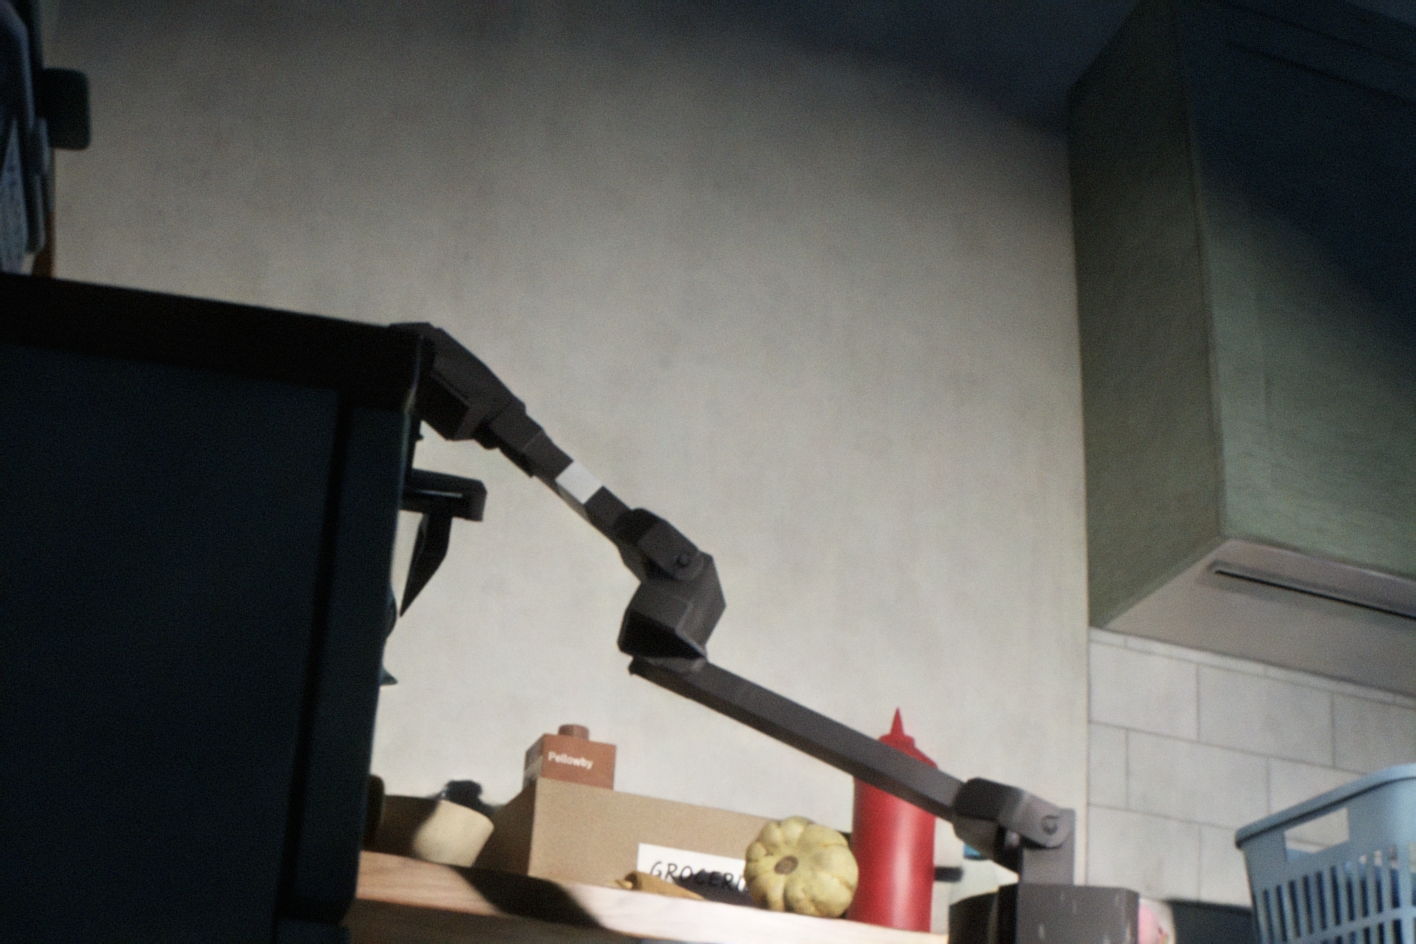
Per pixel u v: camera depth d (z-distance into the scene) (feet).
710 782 6.804
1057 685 7.000
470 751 6.761
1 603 1.817
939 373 7.252
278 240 7.144
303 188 7.203
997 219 7.444
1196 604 6.672
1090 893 3.351
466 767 6.747
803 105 7.484
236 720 1.810
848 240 7.352
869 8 7.635
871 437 7.161
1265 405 6.163
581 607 6.910
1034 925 3.370
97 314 1.869
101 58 7.272
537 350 7.124
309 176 7.217
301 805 1.818
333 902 1.791
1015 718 6.956
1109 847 6.844
